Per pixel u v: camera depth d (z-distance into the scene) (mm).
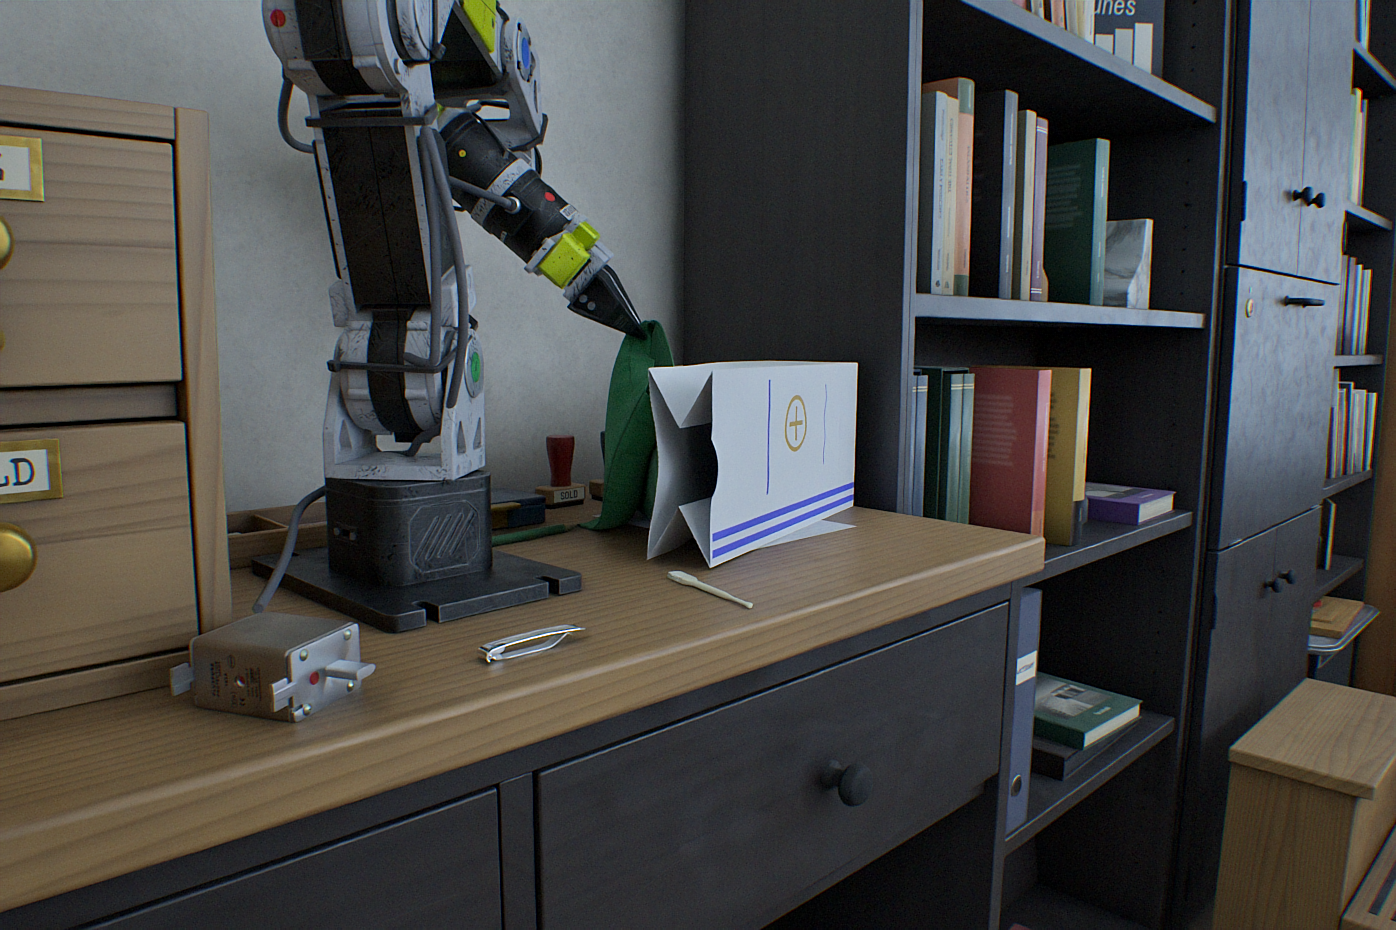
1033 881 1641
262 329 763
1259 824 1375
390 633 493
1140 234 1350
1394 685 2343
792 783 576
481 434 607
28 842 292
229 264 740
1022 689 1103
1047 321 1047
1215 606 1448
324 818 373
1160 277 1427
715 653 501
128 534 396
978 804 775
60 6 641
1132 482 1485
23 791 313
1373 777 1281
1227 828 1409
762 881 566
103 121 374
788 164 922
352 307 563
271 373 771
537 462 959
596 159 971
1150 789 1501
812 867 599
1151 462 1461
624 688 460
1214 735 1524
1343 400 2099
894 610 610
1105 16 1300
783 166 926
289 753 351
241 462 762
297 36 465
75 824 301
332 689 398
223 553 424
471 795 422
